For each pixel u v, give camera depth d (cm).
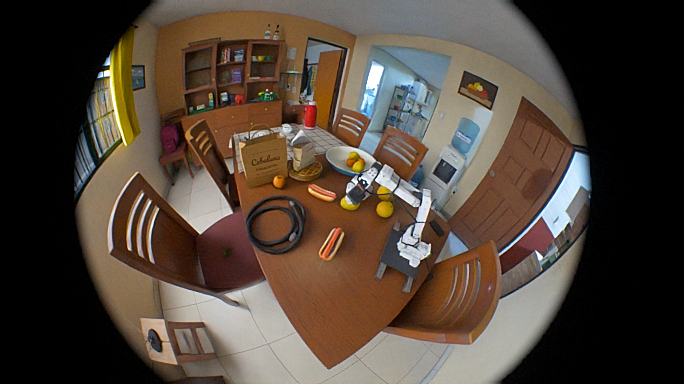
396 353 51.5
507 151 74.3
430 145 173.7
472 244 126.1
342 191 68.8
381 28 128.4
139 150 55.6
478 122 105.8
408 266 40.7
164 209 36.3
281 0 67.9
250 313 65.5
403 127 465.4
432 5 36.0
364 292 35.4
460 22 36.6
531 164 48.7
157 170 93.9
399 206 67.4
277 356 45.3
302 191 64.1
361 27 142.4
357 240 49.7
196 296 57.0
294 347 53.8
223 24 71.9
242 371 26.3
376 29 136.8
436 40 95.0
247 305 69.5
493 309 10.7
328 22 140.1
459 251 130.2
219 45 90.5
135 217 17.9
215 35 78.1
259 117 176.8
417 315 31.7
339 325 27.0
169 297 41.8
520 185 65.1
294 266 38.8
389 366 42.7
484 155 111.4
